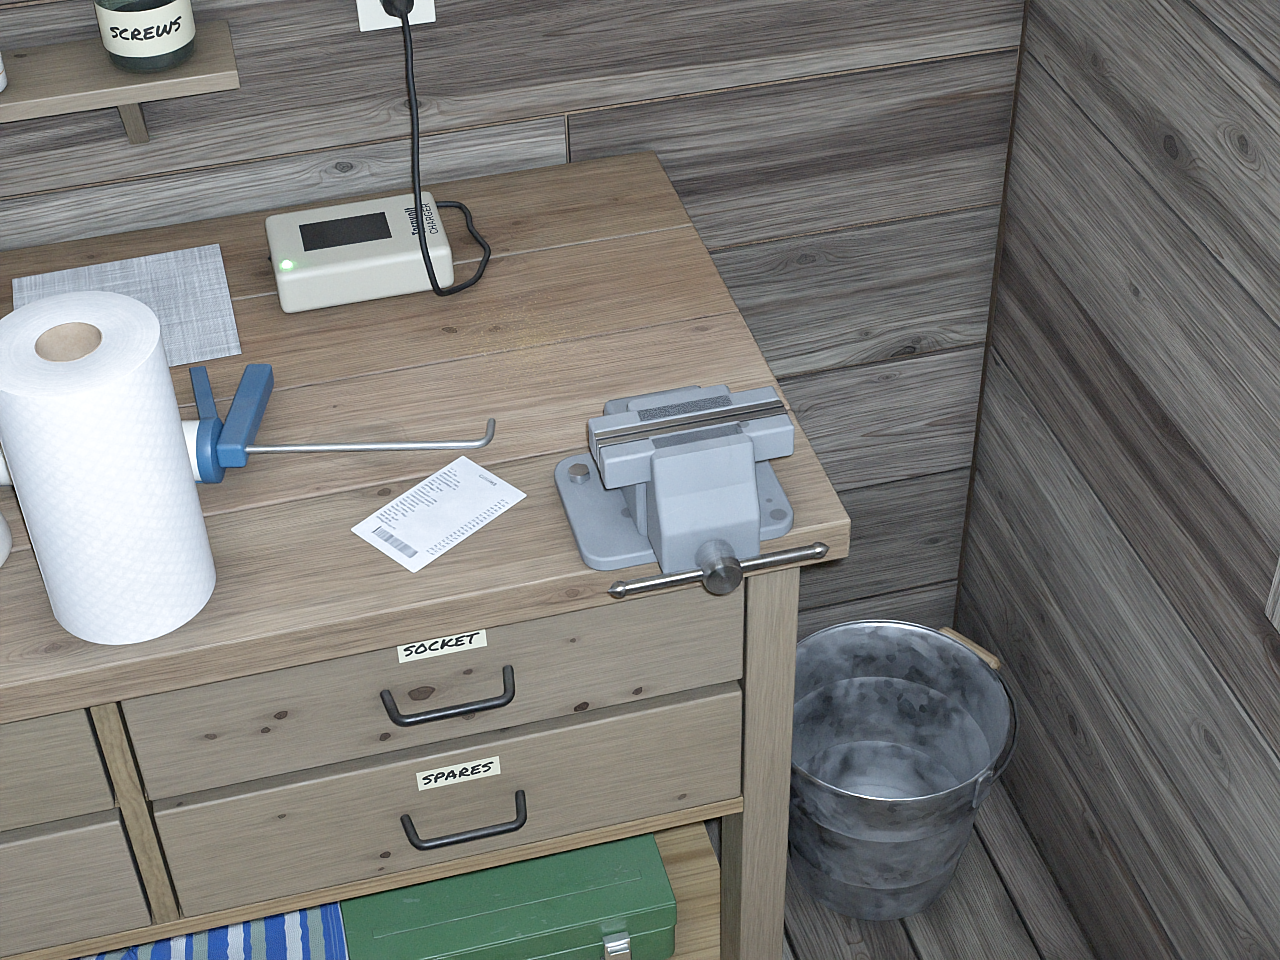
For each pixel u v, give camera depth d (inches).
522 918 76.35
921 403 87.90
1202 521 69.33
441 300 67.38
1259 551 65.57
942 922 89.07
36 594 56.04
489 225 71.13
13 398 48.75
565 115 73.71
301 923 81.01
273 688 57.44
